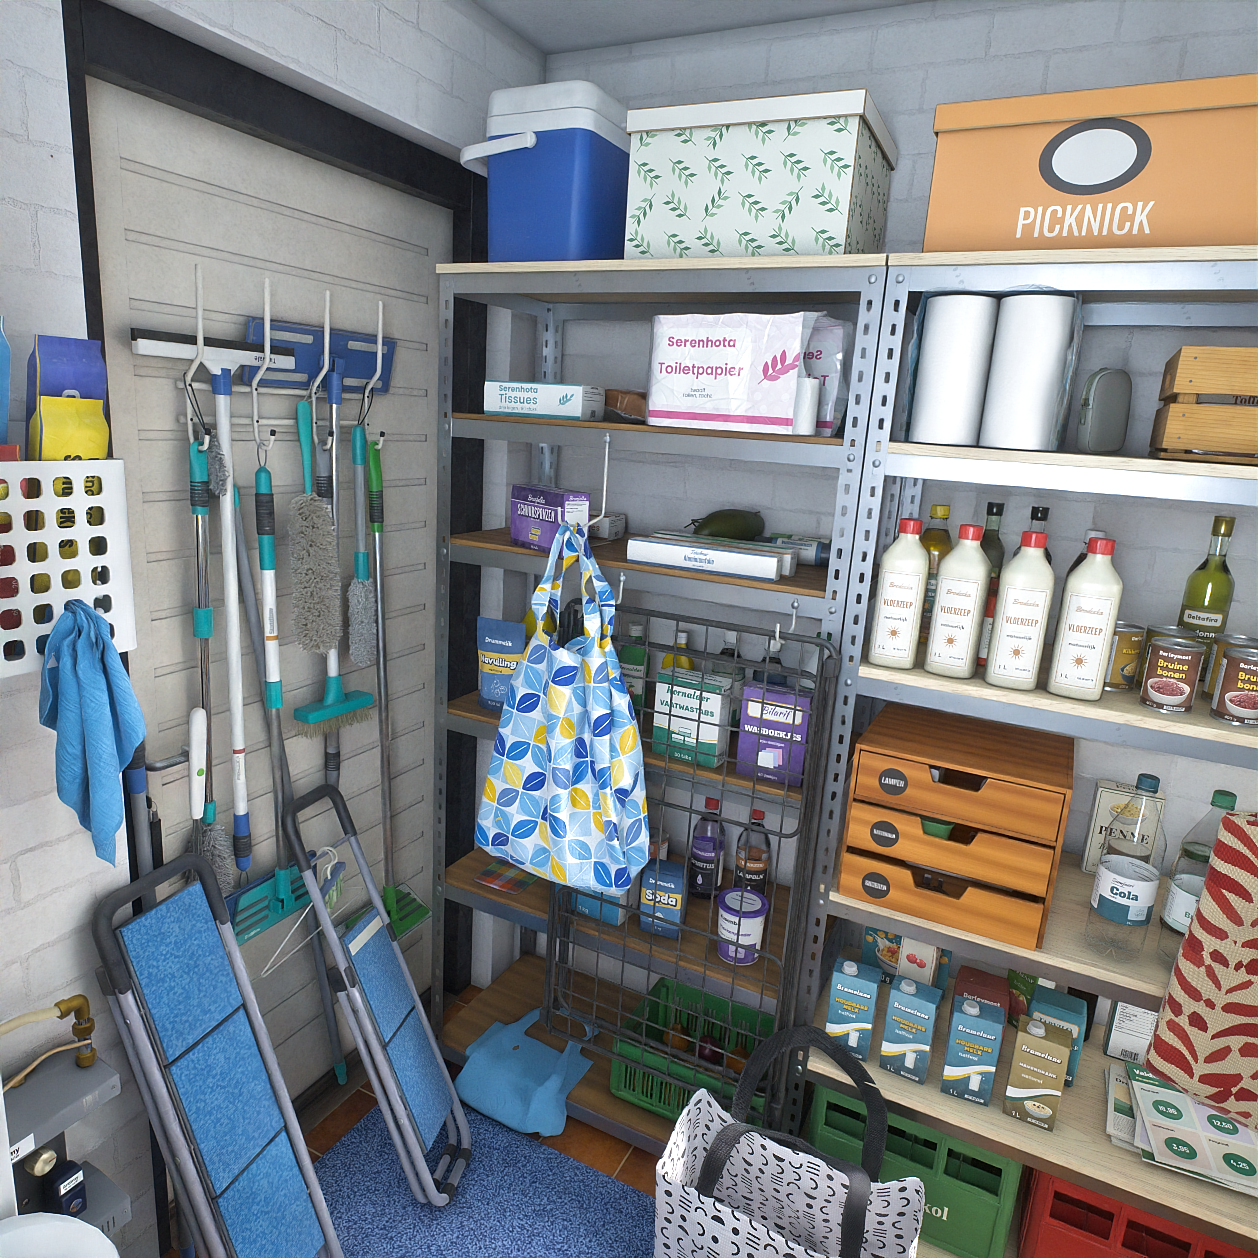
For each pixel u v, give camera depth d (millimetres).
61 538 1153
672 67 2005
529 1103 2117
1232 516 1682
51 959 1384
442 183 1988
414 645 2256
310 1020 2142
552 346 2261
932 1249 1779
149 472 1536
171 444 1565
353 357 1881
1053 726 1470
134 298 1464
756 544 1820
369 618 2009
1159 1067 1376
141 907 1595
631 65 2047
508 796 1759
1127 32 1619
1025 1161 1630
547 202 1740
